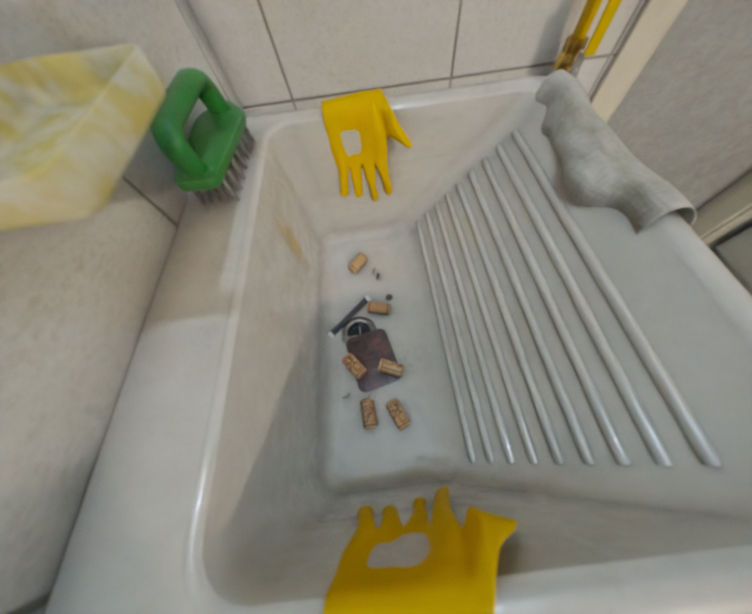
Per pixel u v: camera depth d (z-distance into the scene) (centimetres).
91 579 14.7
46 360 15.8
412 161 42.9
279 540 20.5
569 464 25.2
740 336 18.9
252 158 31.9
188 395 19.1
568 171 29.1
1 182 9.6
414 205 50.9
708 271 20.7
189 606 13.9
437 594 13.2
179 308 22.7
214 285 23.5
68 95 16.7
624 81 48.7
